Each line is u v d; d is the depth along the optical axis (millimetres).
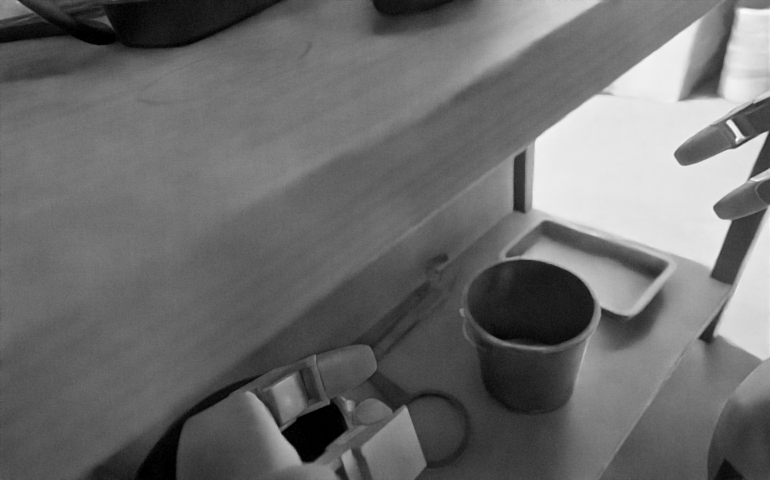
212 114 145
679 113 1794
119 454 739
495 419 773
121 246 90
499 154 145
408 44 165
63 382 80
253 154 114
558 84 153
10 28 337
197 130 136
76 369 81
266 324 106
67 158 136
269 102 144
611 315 873
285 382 228
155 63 219
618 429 728
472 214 1179
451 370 864
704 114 1751
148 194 107
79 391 83
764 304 1067
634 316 885
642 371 795
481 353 736
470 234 1210
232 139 125
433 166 125
